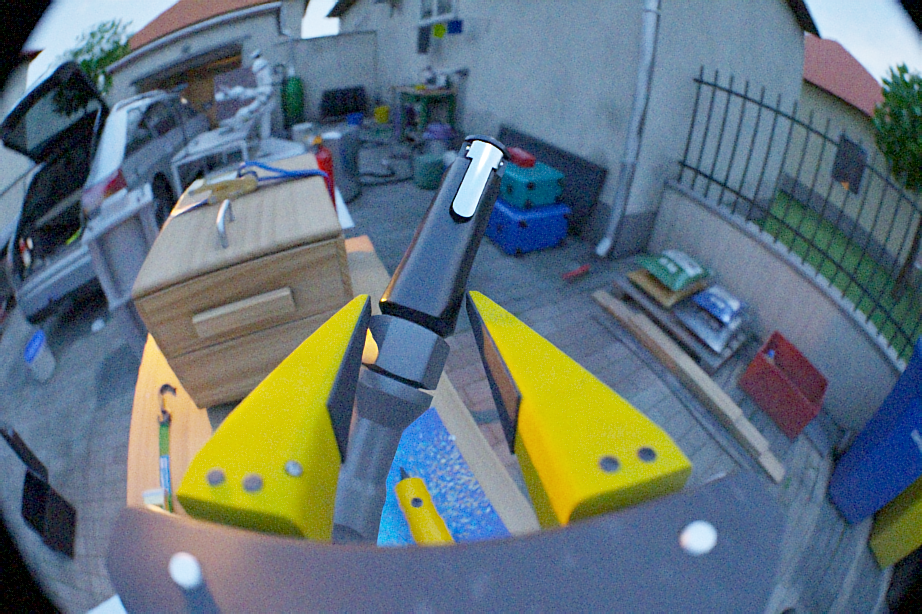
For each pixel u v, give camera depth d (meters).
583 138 2.258
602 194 2.278
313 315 0.442
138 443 0.353
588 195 2.299
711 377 1.554
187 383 0.383
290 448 0.061
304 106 5.931
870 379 0.967
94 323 1.418
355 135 2.610
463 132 3.737
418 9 3.791
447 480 0.416
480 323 0.137
